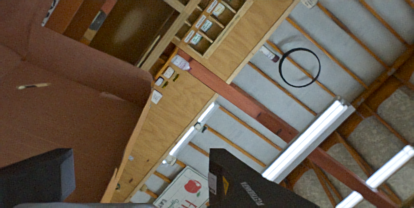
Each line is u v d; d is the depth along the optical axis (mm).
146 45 698
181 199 5852
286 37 4833
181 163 5598
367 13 4735
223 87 2754
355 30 4829
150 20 677
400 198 4388
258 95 5194
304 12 4695
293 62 4912
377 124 4993
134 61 711
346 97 5266
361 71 5094
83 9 645
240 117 5340
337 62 4938
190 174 5641
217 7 2449
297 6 4657
